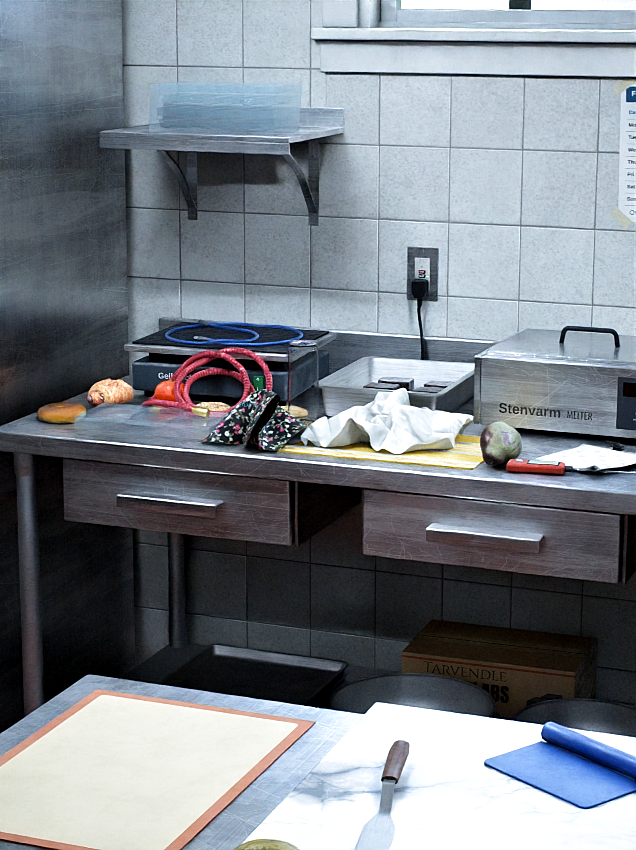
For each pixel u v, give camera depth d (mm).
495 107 3895
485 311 3994
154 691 2276
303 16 4006
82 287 4041
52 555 4018
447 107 3933
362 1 3955
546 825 1843
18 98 3734
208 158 4154
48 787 1997
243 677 4070
